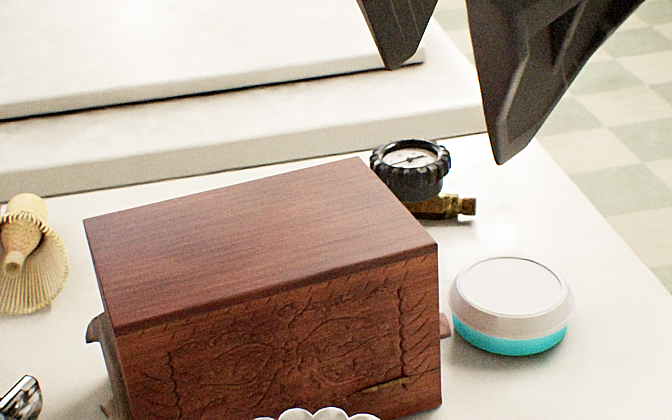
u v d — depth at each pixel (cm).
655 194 244.7
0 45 97.5
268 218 48.3
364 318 46.0
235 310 43.2
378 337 46.9
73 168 78.9
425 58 90.1
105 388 53.9
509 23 24.0
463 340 55.0
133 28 99.3
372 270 44.7
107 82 87.3
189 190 72.8
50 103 86.0
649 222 233.8
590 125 280.4
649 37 333.4
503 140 30.2
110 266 45.6
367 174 51.5
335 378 47.2
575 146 270.1
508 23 24.0
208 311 42.7
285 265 44.6
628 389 50.6
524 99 29.4
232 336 43.9
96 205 71.9
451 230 65.1
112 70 89.7
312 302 44.5
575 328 55.2
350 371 47.3
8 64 92.8
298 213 48.5
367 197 49.4
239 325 43.7
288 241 46.3
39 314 60.5
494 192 69.1
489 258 56.6
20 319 60.2
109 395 53.3
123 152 79.3
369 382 48.0
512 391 51.1
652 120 279.9
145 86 86.7
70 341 57.8
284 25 96.7
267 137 80.5
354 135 81.8
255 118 83.1
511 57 25.1
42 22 102.8
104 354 49.2
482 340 53.3
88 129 83.7
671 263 218.7
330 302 44.9
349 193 49.9
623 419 48.8
